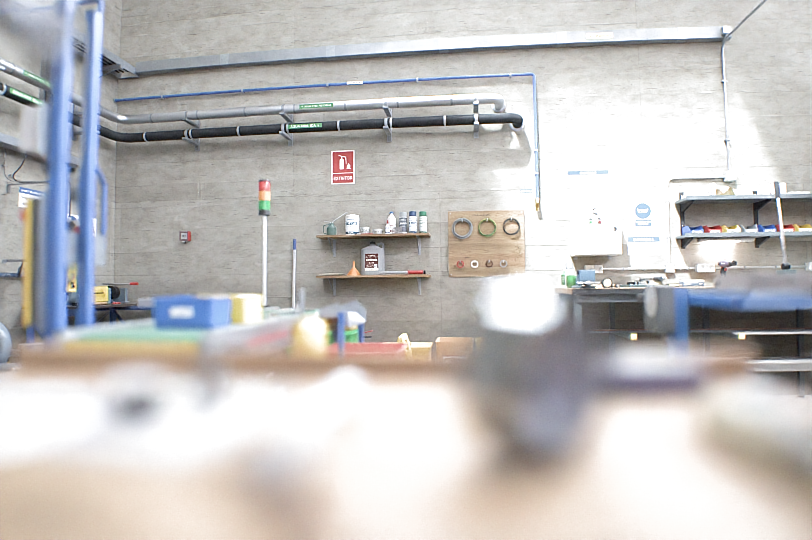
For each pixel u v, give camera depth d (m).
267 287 4.556
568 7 4.328
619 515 0.284
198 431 0.450
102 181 2.043
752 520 0.270
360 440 0.435
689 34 4.131
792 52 4.099
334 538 0.263
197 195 4.662
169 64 4.660
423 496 0.317
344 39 4.549
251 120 4.625
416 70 4.463
